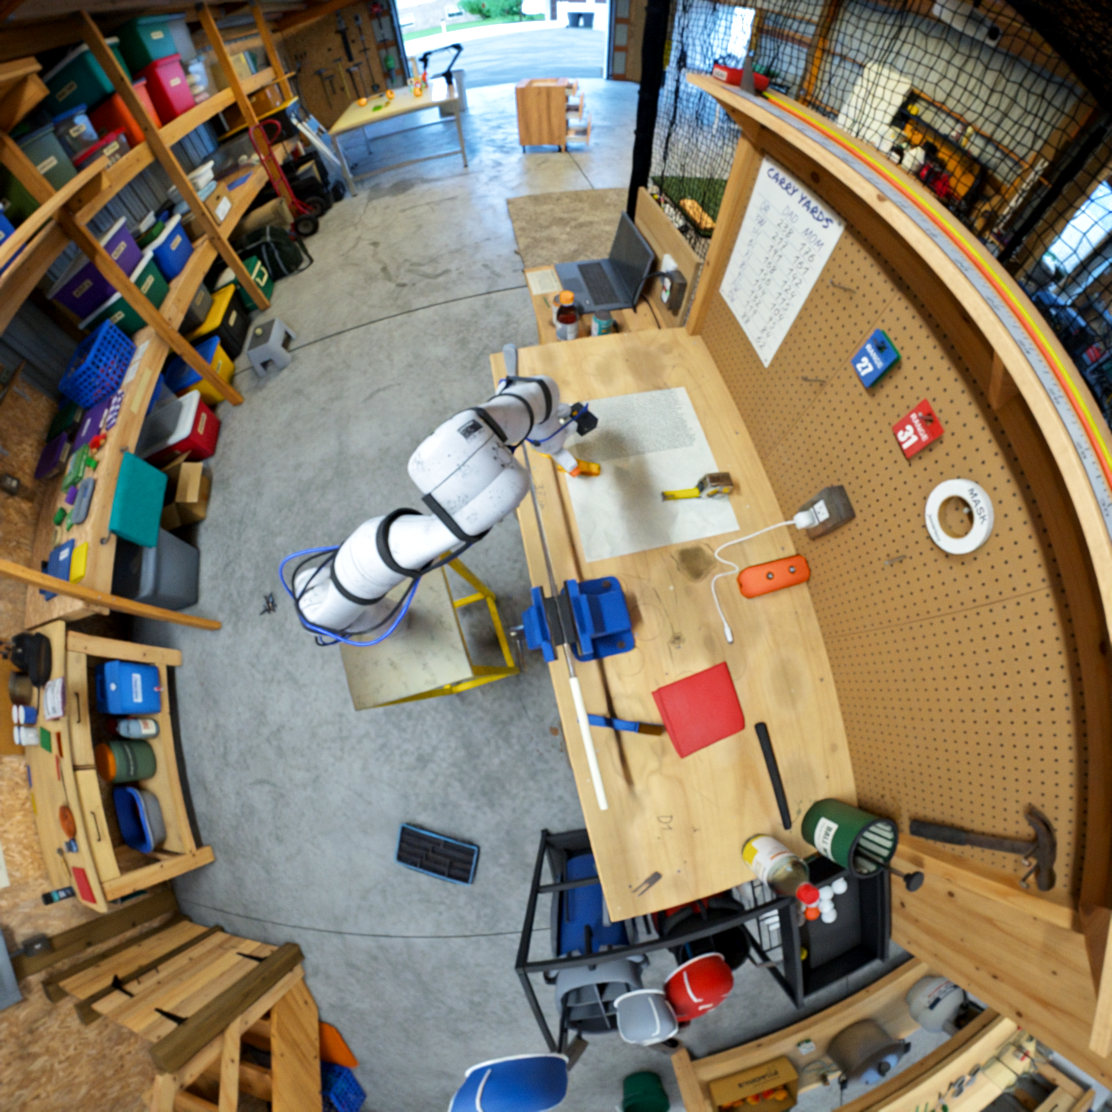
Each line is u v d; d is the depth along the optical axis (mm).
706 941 791
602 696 818
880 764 648
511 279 2406
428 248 2561
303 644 1707
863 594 681
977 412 360
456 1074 971
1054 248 2774
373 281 2456
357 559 456
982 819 363
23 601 871
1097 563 151
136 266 1125
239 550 1845
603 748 786
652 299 1347
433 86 2532
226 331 2078
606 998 594
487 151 3204
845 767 756
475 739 1604
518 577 1812
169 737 1390
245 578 1799
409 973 1222
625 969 647
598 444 987
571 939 805
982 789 378
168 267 1410
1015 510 332
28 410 892
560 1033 459
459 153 2893
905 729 578
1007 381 246
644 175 1254
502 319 2282
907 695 575
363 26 2536
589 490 951
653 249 1191
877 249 396
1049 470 255
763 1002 1141
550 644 728
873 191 257
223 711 1586
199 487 1870
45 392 1050
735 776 763
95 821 717
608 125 3503
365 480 1957
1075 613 235
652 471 966
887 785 621
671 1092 919
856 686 728
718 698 804
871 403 558
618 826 735
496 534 1870
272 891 1306
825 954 666
